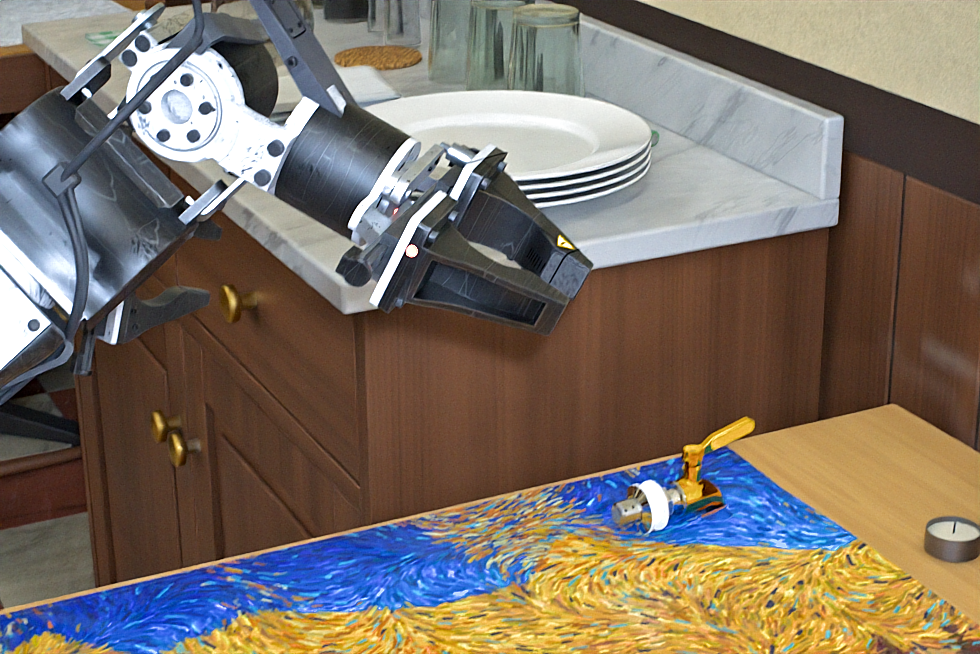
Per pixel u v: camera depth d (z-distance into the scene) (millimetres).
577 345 1514
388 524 1337
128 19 2233
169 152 870
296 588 1253
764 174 1632
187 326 1865
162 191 862
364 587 1254
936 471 1408
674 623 1207
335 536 1323
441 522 1339
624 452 1571
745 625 1203
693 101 1714
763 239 1563
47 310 858
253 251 1636
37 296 849
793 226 1557
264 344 1654
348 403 1485
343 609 1227
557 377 1516
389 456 1470
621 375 1544
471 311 842
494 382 1490
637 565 1278
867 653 1170
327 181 858
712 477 1401
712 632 1196
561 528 1329
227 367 1765
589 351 1521
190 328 1857
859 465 1419
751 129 1637
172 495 2053
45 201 843
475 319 1463
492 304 851
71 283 843
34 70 2366
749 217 1534
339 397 1502
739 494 1375
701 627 1202
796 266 1588
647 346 1546
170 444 1894
